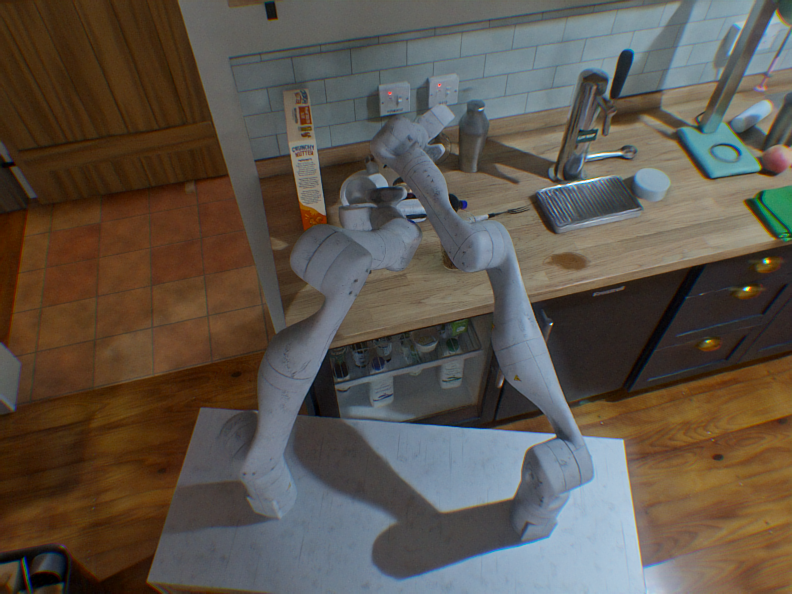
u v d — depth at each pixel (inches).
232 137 66.15
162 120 110.72
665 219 66.37
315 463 54.79
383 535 50.95
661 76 75.27
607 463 54.74
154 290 106.10
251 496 49.09
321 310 35.68
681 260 62.82
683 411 91.84
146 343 99.40
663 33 70.30
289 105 59.32
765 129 75.90
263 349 98.67
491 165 71.81
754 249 65.01
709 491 84.39
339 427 56.92
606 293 67.04
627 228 65.55
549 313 67.10
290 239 64.64
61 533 81.04
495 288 45.86
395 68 64.57
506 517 51.84
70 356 97.90
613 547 50.33
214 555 49.99
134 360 97.43
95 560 78.97
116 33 96.99
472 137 66.34
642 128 76.03
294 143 56.12
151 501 83.65
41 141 108.01
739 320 80.22
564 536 50.88
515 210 67.24
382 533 51.05
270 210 67.29
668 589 76.76
